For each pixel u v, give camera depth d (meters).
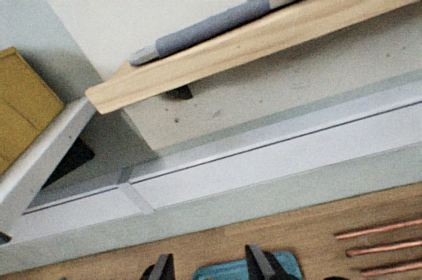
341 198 0.492
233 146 0.340
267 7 0.168
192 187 0.381
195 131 0.315
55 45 0.261
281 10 0.173
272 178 0.375
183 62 0.149
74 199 0.391
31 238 0.467
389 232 0.409
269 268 0.094
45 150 0.204
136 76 0.154
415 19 0.232
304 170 0.365
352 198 0.479
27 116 0.232
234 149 0.334
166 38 0.179
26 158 0.202
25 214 0.411
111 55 0.242
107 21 0.221
